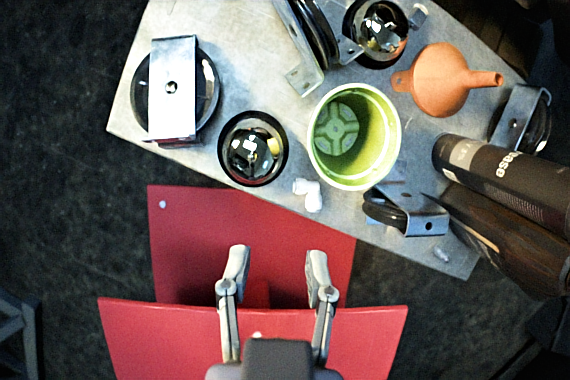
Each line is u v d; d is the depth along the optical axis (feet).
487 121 1.268
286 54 1.094
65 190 2.645
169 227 2.847
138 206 2.796
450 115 1.192
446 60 1.044
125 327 1.454
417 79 1.126
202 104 0.996
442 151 1.170
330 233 3.078
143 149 2.667
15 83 2.282
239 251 0.611
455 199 1.214
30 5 2.108
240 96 1.113
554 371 3.535
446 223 0.951
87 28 2.295
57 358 3.148
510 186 0.794
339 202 1.272
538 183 0.689
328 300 0.514
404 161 1.252
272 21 1.055
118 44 2.387
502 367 4.321
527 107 1.040
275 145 1.046
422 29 1.126
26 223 2.658
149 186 2.720
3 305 2.655
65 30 2.257
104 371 3.272
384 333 1.674
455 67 1.014
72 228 2.753
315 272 0.579
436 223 0.945
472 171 0.978
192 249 2.936
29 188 2.574
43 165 2.545
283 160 1.164
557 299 3.911
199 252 2.953
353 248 3.159
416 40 1.135
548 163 0.700
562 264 0.666
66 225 2.736
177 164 2.747
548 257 0.717
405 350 3.749
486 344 4.031
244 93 1.112
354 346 1.669
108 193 2.721
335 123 1.168
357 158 1.112
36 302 2.829
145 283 3.015
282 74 1.111
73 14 2.232
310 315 1.565
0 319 2.898
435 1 2.637
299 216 2.988
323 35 0.830
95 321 3.064
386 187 1.193
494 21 2.526
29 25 2.162
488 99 1.241
